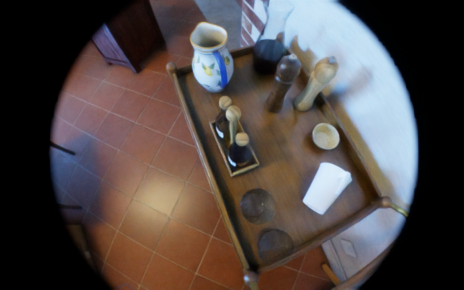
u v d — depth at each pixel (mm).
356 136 472
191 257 949
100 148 1152
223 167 444
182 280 907
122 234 979
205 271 926
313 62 521
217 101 505
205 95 511
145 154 1139
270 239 392
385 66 301
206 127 479
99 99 1283
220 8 1636
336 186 358
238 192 425
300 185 431
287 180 435
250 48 541
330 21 383
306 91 431
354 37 343
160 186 1075
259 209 413
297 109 498
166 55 1416
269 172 441
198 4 1669
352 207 413
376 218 486
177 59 1399
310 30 468
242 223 403
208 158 452
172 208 1034
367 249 566
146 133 1186
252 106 500
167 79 1332
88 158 1128
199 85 523
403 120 309
